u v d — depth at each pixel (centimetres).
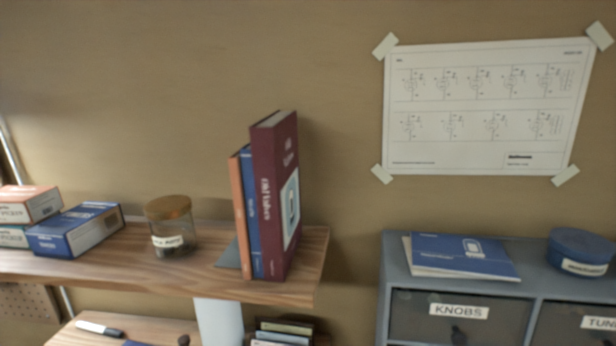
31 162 65.6
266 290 44.3
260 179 40.1
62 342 70.4
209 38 51.7
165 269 49.2
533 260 49.9
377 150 54.6
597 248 44.9
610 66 45.4
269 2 48.5
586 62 45.4
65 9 53.2
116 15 52.4
